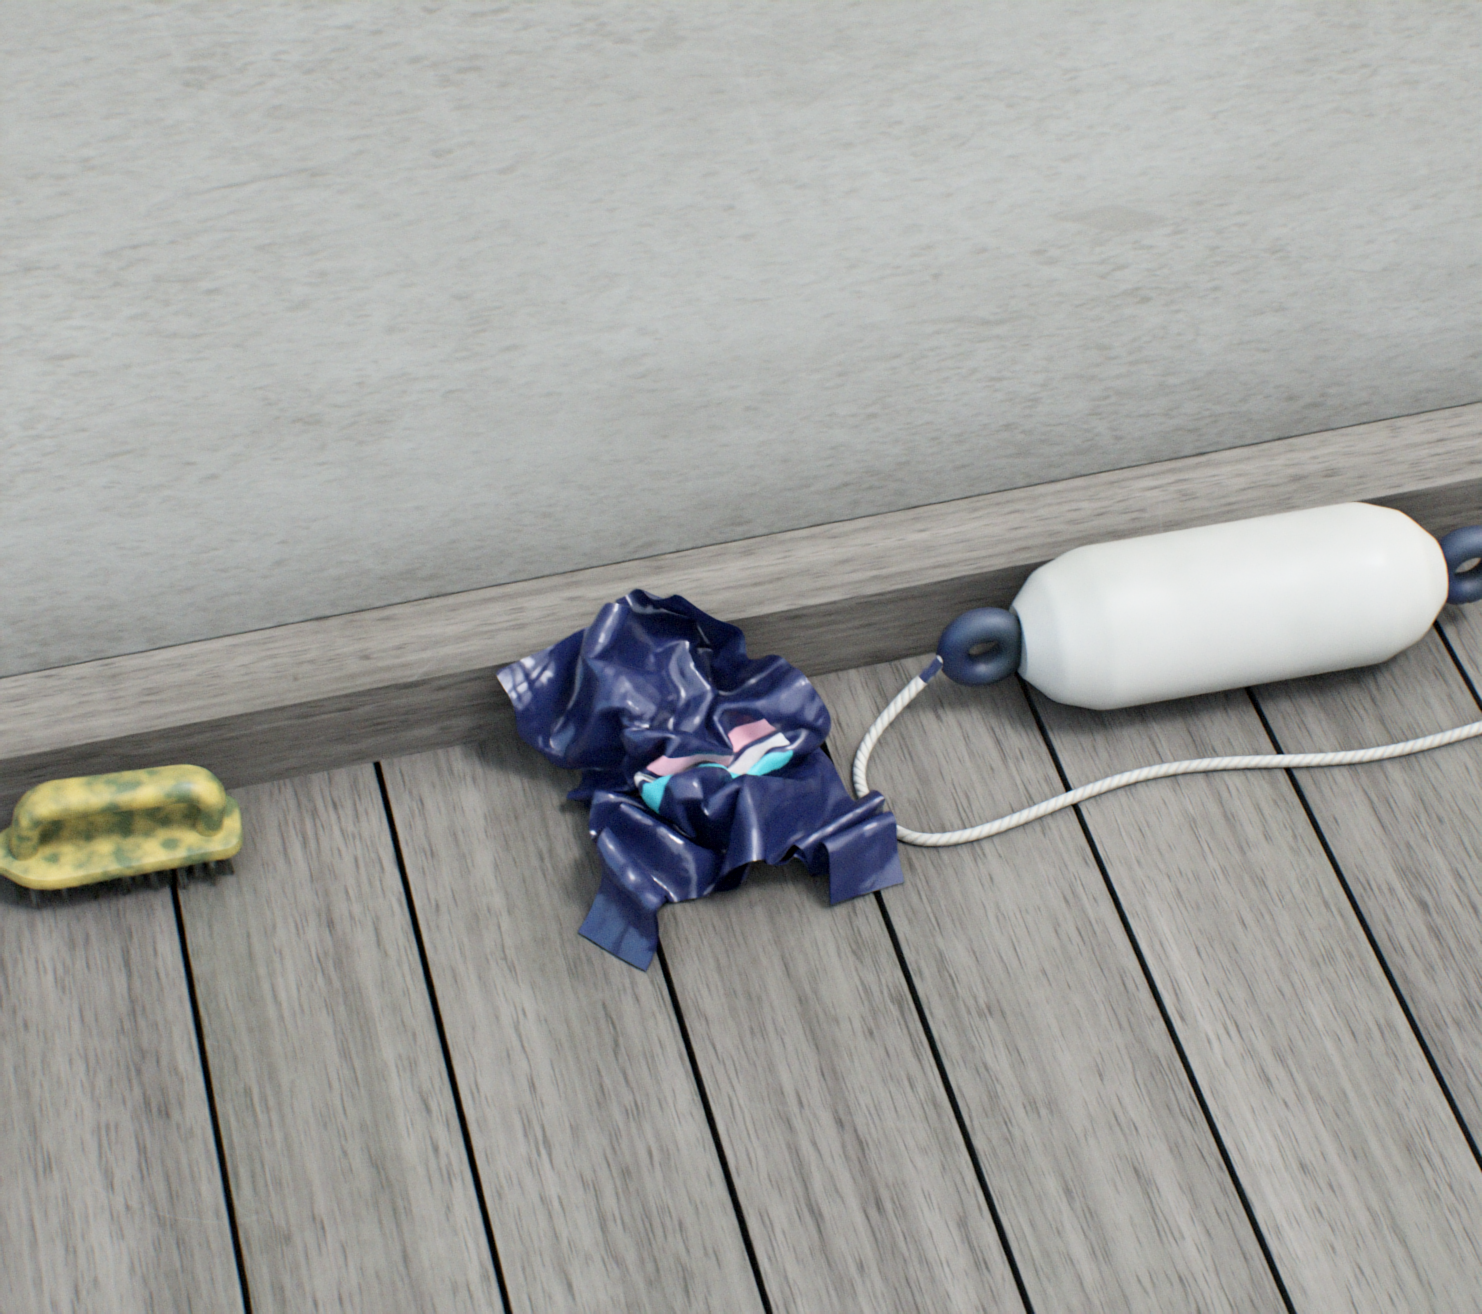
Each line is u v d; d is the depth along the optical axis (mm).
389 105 2065
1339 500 2259
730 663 2157
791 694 2144
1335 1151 1977
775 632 2208
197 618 2335
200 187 2073
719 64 2105
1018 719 2219
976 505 2260
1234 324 2382
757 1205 1956
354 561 2333
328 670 2163
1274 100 2241
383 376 2220
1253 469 2281
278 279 2140
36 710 2142
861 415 2354
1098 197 2264
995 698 2233
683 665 2156
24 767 2124
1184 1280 1917
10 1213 1960
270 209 2099
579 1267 1929
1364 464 2283
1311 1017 2045
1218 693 2233
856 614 2216
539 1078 2022
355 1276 1926
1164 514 2252
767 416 2333
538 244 2172
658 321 2245
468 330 2209
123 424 2193
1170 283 2338
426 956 2098
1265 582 2162
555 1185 1968
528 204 2147
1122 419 2422
